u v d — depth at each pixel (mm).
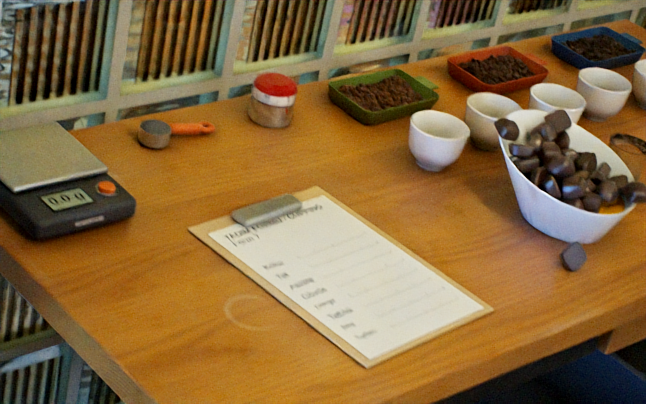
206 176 1875
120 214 1723
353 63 2329
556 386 2663
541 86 2177
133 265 1670
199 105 2040
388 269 1761
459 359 1637
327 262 1747
